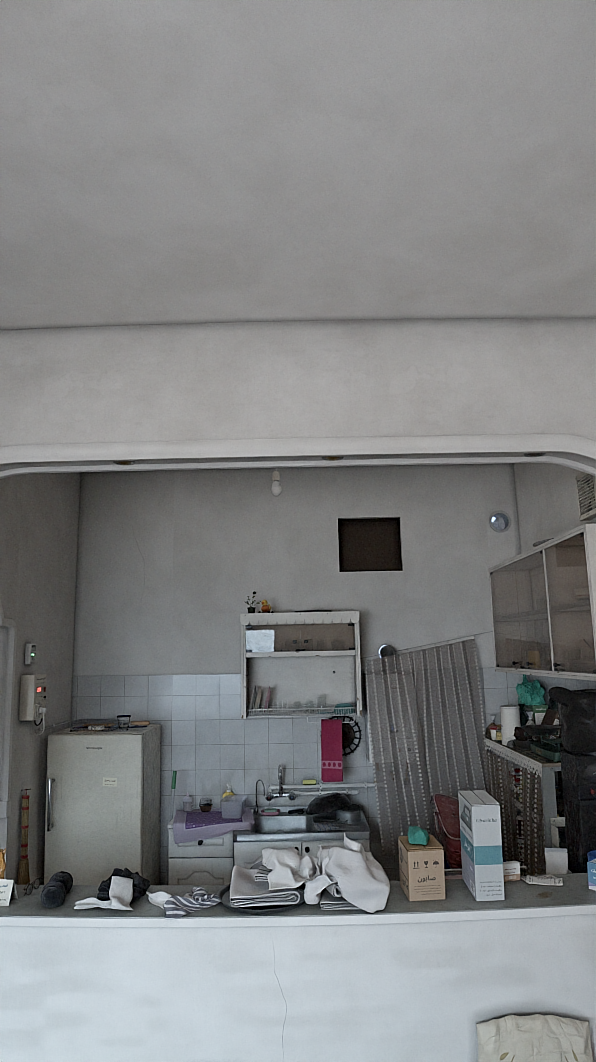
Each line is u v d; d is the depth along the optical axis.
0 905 2.247
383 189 1.915
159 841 4.275
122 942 2.146
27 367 2.657
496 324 2.688
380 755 4.224
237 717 4.463
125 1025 2.095
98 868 3.767
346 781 4.383
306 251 2.216
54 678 4.178
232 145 1.729
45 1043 2.083
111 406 2.624
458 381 2.641
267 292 2.469
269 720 4.459
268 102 1.589
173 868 3.905
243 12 1.345
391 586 4.638
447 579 4.646
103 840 3.797
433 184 1.895
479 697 4.378
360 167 1.822
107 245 2.150
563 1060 1.955
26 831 3.567
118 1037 2.088
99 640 4.570
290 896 2.216
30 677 3.663
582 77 1.515
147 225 2.055
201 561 4.673
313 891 2.218
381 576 4.651
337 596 4.625
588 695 2.924
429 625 4.586
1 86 1.505
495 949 2.139
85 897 2.337
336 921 2.152
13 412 2.620
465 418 2.611
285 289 2.451
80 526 4.722
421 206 1.993
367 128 1.679
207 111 1.611
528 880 2.398
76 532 4.670
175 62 1.465
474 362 2.657
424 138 1.715
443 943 2.144
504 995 2.111
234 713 4.468
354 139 1.717
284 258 2.254
